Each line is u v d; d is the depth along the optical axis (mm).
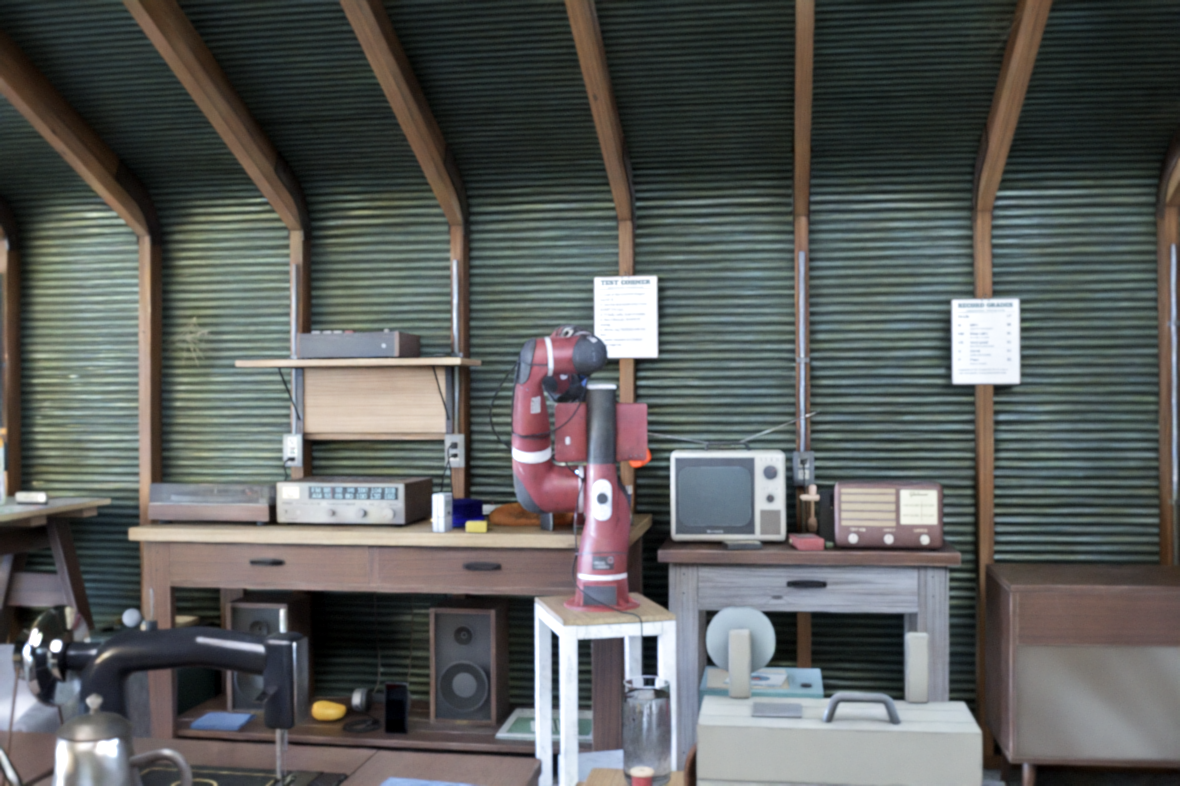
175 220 4545
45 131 3870
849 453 4178
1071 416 4060
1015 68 3330
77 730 1180
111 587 4612
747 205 4217
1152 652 3378
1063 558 4060
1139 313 4024
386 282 4438
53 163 4343
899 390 4149
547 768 3424
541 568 3608
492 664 3889
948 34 3426
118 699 1555
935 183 4089
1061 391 4064
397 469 4435
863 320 4171
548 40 3564
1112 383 4041
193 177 4385
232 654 1517
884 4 3332
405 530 3699
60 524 4413
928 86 3660
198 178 4386
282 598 4116
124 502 4604
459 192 4233
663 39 3523
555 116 3925
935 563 3536
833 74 3640
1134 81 3569
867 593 3604
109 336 4618
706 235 4260
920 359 4143
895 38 3467
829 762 1185
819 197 4168
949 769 1167
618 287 4207
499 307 4372
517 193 4306
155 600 3807
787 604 3643
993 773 3964
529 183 4271
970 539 4109
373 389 4325
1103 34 3383
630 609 3238
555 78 3725
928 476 4134
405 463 4425
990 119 3742
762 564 3653
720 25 3459
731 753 1200
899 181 4096
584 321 4323
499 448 4371
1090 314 4049
